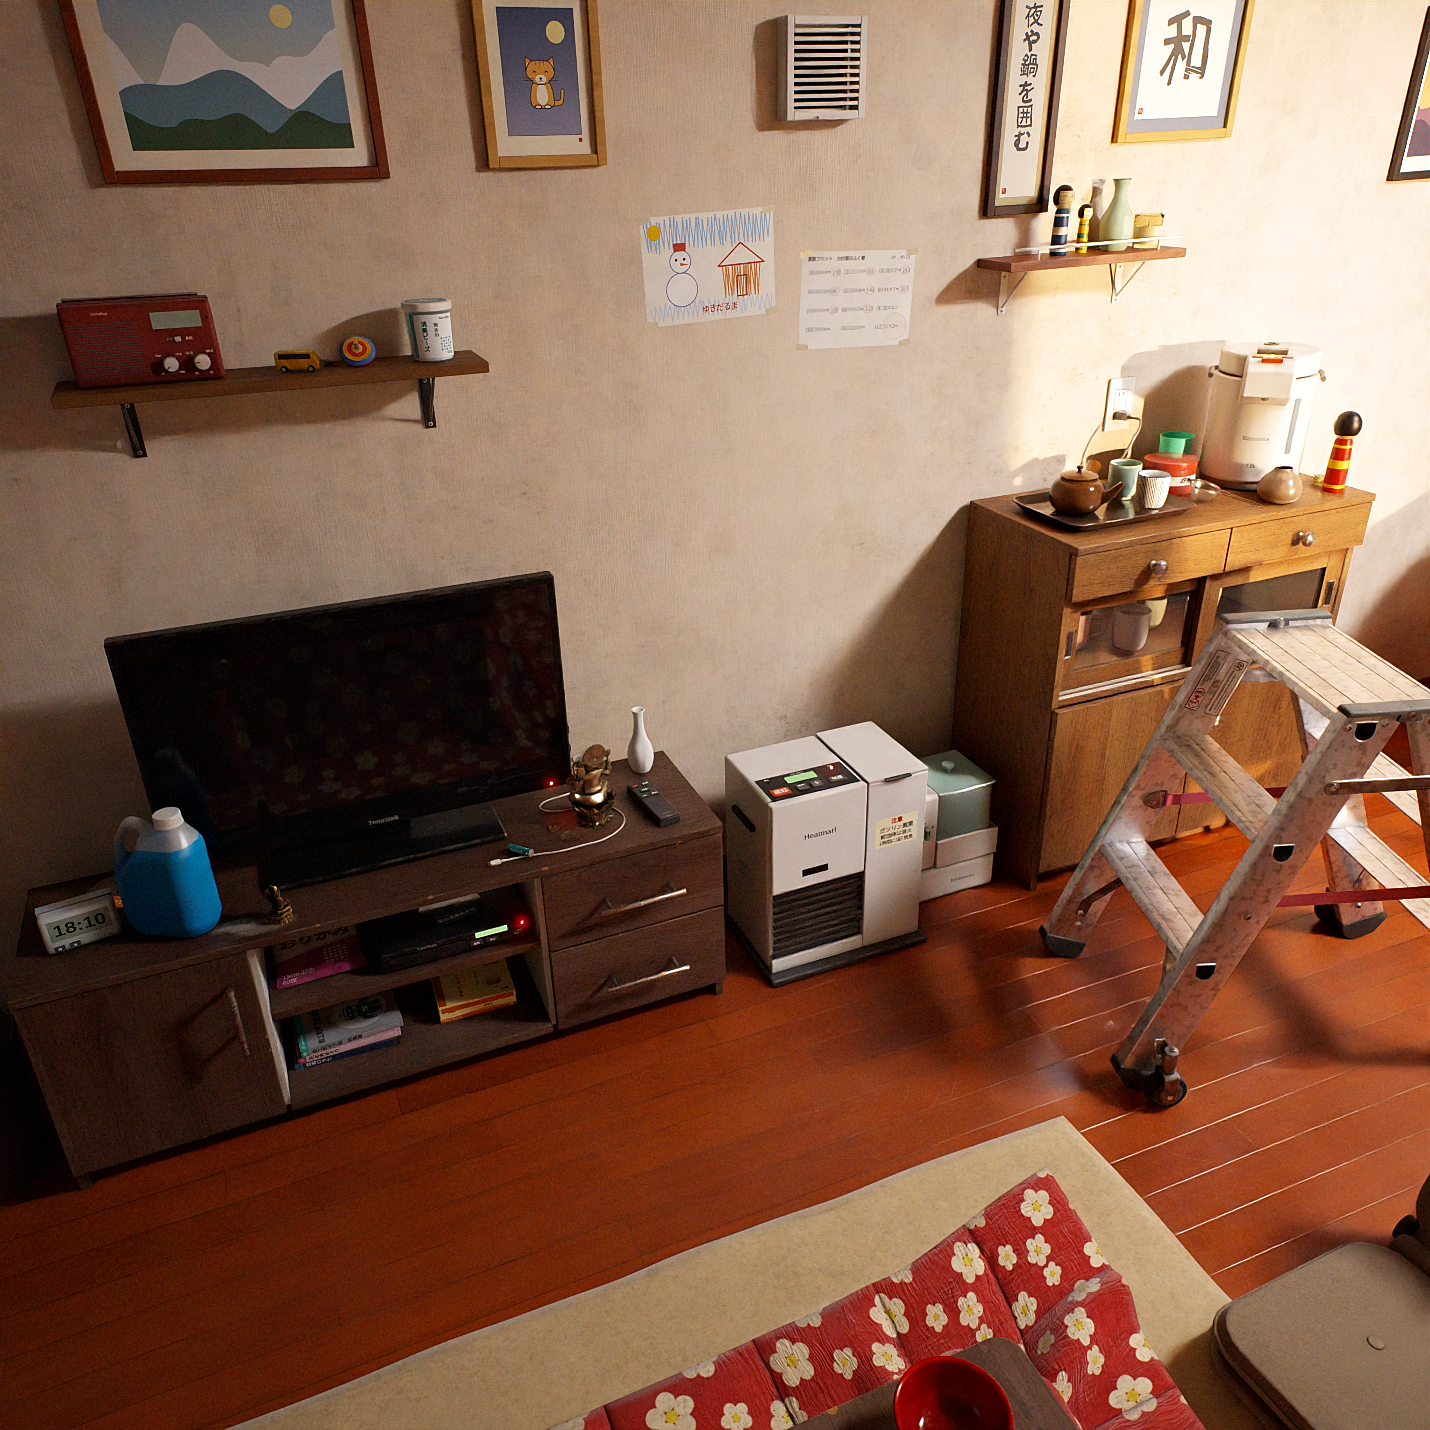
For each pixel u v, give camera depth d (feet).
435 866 6.944
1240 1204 6.381
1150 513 8.234
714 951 7.710
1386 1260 5.738
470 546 7.376
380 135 6.222
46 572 6.502
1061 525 8.016
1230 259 8.782
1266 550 8.354
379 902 6.632
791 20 6.719
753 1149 6.770
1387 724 6.056
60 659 6.713
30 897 6.772
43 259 5.924
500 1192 6.545
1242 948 6.666
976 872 8.943
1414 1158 6.649
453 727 6.997
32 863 7.128
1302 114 8.508
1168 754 7.562
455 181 6.498
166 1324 5.900
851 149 7.302
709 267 7.248
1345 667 6.647
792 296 7.540
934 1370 4.078
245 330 6.393
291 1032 7.434
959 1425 4.010
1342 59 8.451
